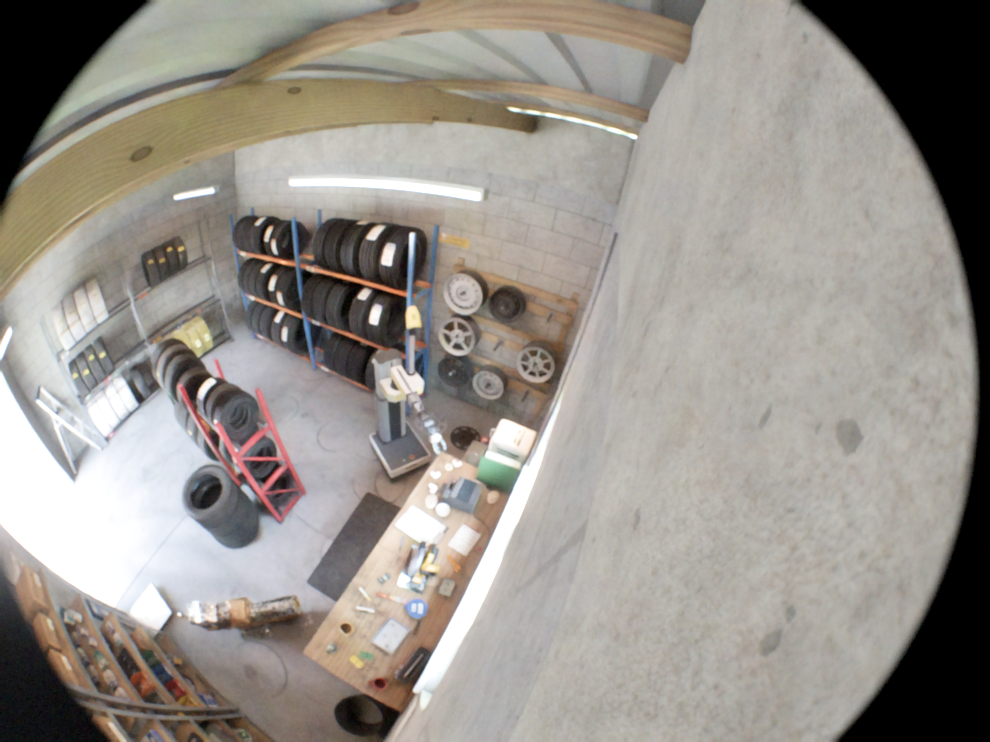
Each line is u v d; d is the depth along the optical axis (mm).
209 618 1426
